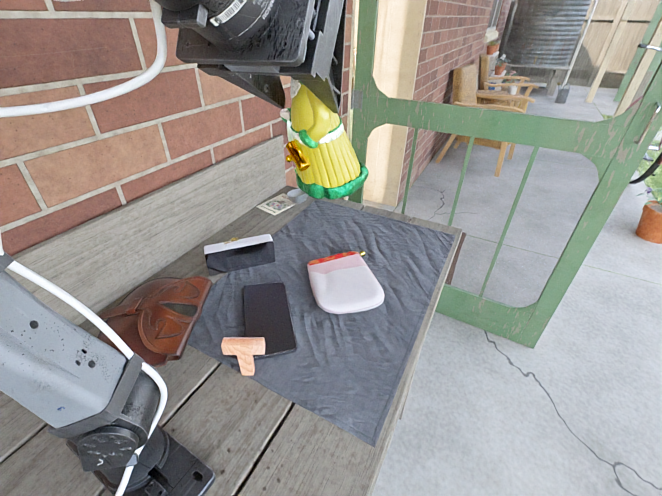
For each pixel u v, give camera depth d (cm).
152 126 64.0
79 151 54.0
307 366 51.2
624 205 274.4
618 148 103.6
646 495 108.0
